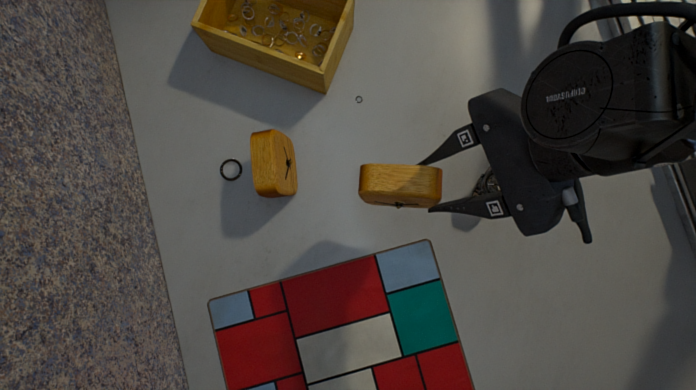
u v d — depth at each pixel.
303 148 0.626
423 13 0.651
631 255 0.605
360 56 0.643
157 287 0.575
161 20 0.652
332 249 0.607
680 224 0.610
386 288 0.599
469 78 0.638
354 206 0.615
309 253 0.607
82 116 0.505
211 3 0.575
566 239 0.608
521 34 0.647
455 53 0.643
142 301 0.526
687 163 0.574
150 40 0.648
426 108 0.633
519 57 0.642
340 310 0.596
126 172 0.576
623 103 0.176
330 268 0.603
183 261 0.606
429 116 0.631
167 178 0.621
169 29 0.650
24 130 0.399
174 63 0.643
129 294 0.501
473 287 0.600
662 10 0.174
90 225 0.462
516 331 0.592
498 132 0.313
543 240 0.608
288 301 0.597
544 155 0.279
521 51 0.643
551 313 0.595
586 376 0.585
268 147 0.529
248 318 0.595
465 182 0.619
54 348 0.362
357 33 0.648
